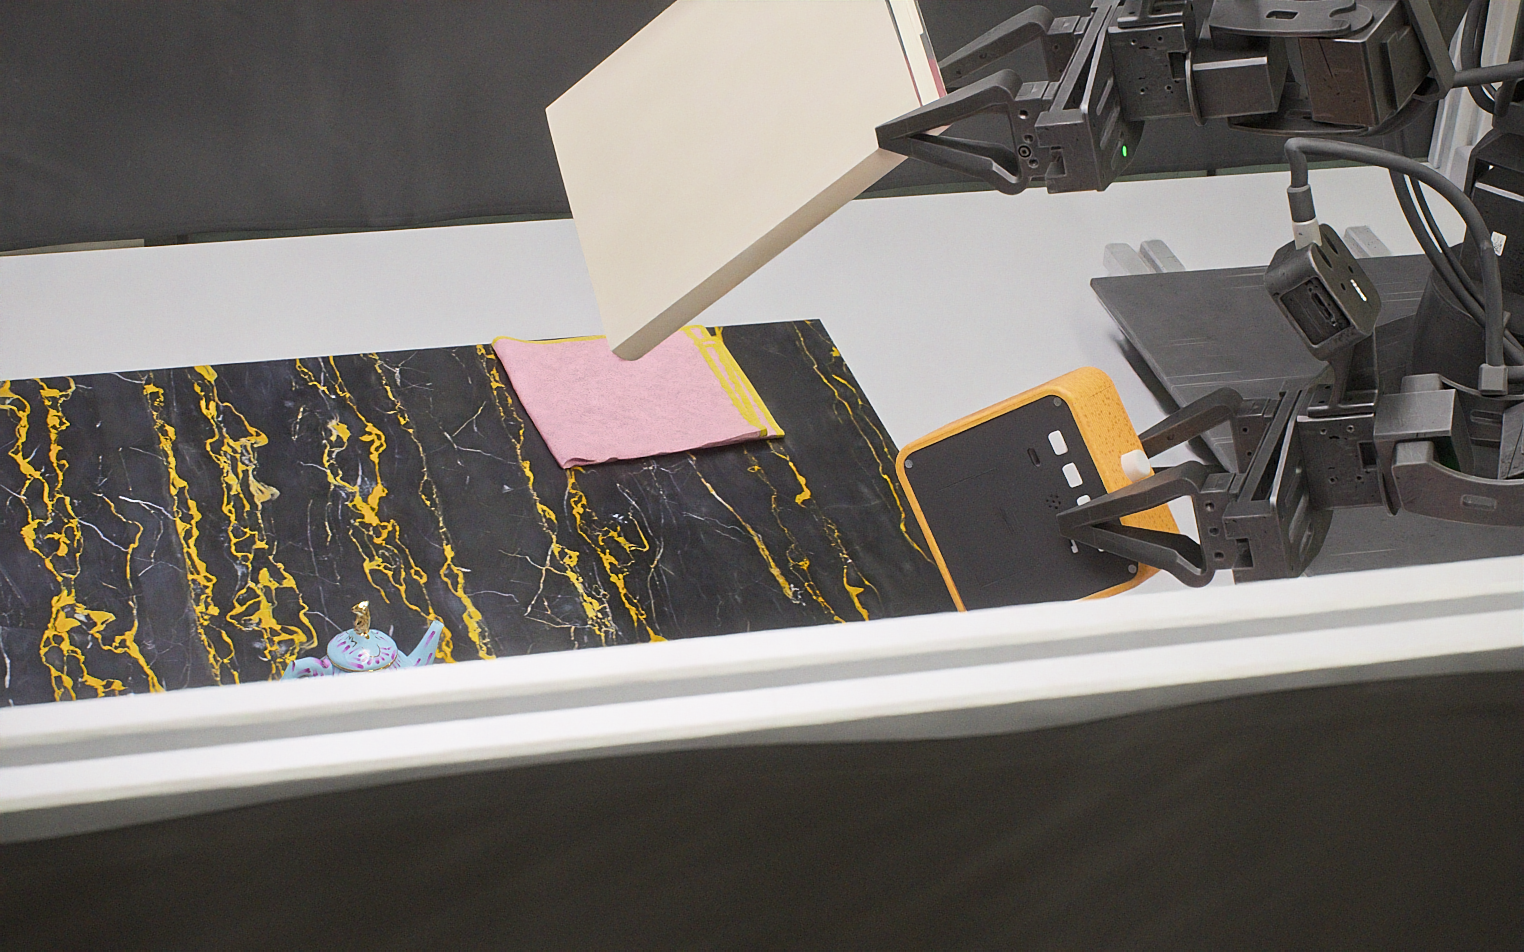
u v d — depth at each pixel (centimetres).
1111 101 156.1
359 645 171.2
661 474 198.1
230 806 63.7
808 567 191.0
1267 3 156.3
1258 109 156.6
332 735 64.7
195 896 63.2
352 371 205.4
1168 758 68.1
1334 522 190.4
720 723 66.0
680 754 65.1
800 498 197.0
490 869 65.3
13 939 62.3
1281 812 69.9
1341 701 68.7
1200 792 68.9
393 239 220.0
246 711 65.2
